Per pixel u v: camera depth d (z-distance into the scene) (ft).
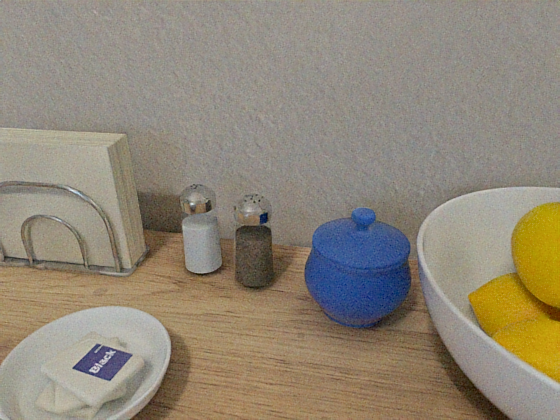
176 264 1.427
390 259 1.045
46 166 1.240
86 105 1.483
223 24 1.264
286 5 1.205
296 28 1.228
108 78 1.419
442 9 1.132
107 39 1.357
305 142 1.386
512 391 0.663
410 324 1.178
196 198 1.243
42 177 1.260
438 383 1.003
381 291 1.054
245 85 1.337
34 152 1.223
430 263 1.025
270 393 0.977
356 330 1.157
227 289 1.310
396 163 1.357
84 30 1.358
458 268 1.124
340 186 1.434
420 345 1.109
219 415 0.927
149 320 1.053
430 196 1.386
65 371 0.909
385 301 1.063
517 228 0.938
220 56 1.310
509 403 0.691
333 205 1.473
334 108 1.315
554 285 0.830
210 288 1.314
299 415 0.927
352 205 1.459
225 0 1.231
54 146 1.203
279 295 1.286
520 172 1.292
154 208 1.634
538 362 0.782
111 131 1.512
